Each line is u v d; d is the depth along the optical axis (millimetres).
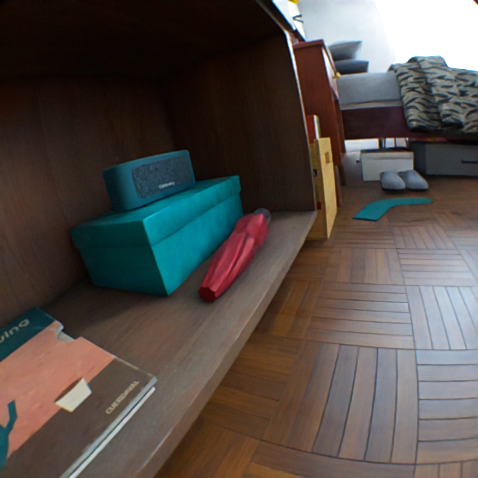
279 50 429
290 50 420
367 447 161
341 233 626
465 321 250
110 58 355
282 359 294
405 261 434
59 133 361
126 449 126
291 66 436
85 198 429
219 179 510
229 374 287
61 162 374
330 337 310
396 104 989
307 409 220
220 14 298
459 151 942
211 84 528
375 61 2603
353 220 698
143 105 536
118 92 465
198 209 383
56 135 356
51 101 331
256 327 362
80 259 423
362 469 142
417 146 1212
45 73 297
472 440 113
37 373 182
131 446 129
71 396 157
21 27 145
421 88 831
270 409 230
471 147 896
